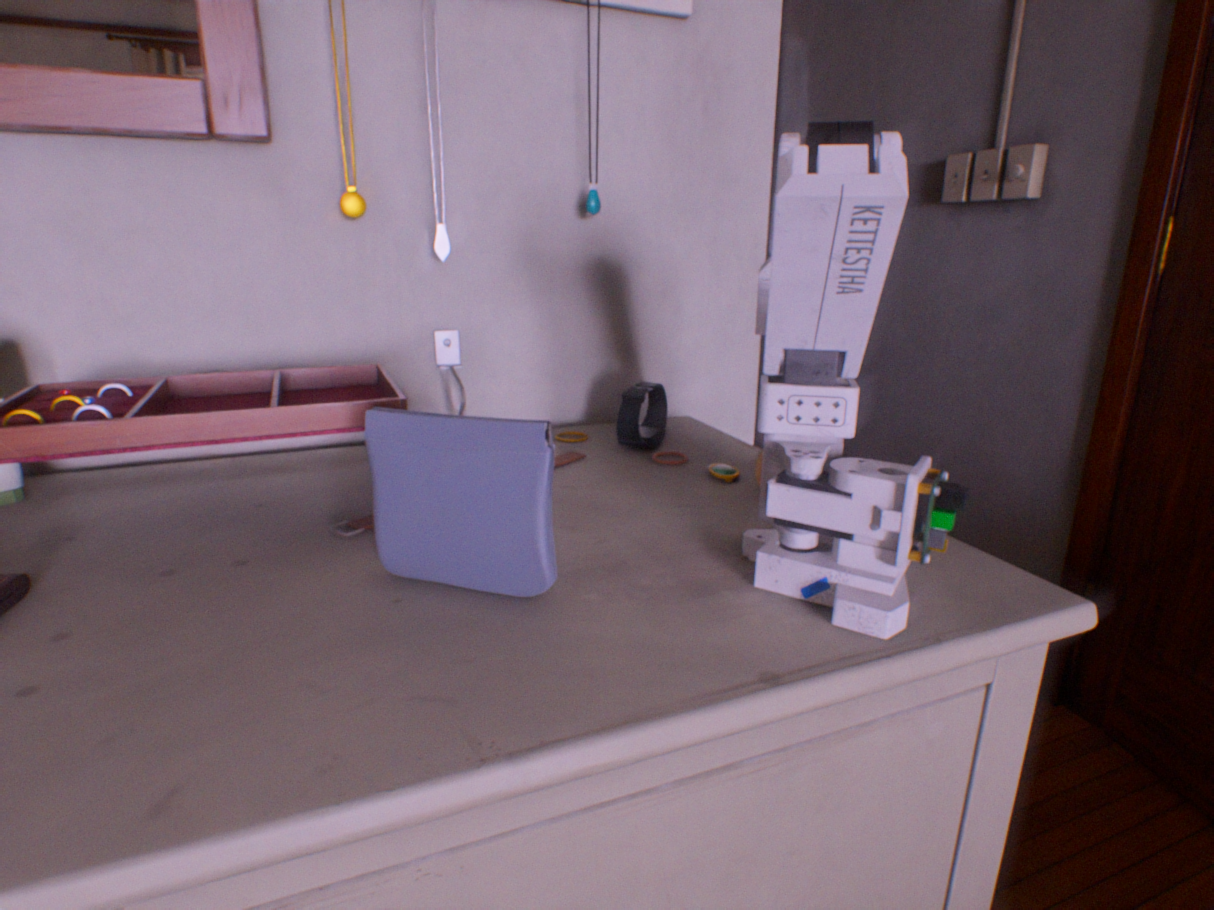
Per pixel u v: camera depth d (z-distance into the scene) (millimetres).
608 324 770
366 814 243
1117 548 1507
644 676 316
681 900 338
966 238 1791
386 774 256
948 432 1907
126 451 400
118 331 599
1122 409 1459
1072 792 1399
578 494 546
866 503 358
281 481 569
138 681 307
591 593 391
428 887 279
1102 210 1471
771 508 388
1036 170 1571
